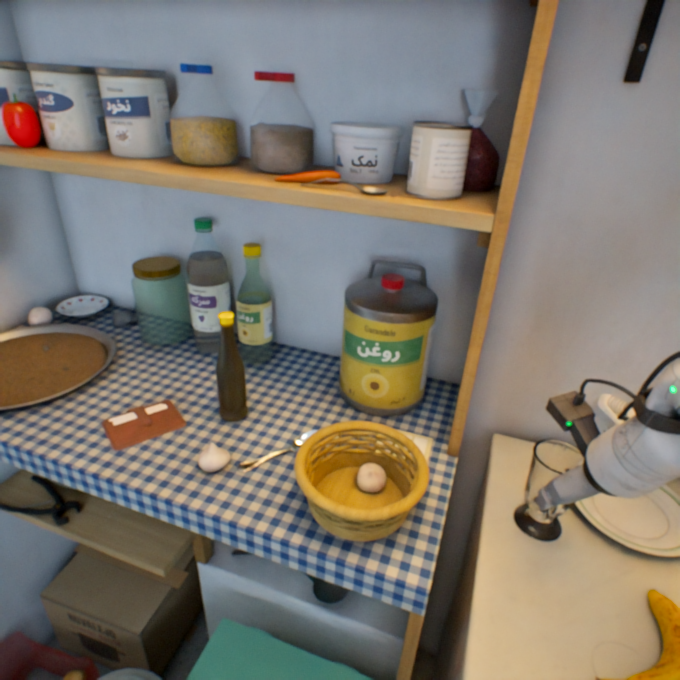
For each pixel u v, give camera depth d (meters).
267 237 0.934
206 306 0.926
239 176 0.696
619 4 0.608
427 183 0.612
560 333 0.822
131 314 1.086
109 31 0.855
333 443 0.683
